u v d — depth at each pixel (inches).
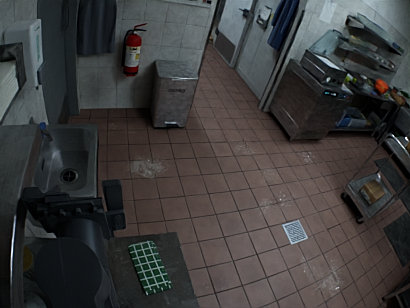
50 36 48.16
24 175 9.00
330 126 106.96
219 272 56.76
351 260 66.39
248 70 144.15
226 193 78.31
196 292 51.01
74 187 34.12
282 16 102.03
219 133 101.40
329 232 74.70
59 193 8.34
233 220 70.86
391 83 142.91
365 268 64.06
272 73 113.53
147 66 88.00
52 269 4.83
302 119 99.86
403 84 131.99
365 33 103.61
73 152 39.24
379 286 57.98
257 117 119.29
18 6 20.38
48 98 54.07
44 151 32.86
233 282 55.21
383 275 61.92
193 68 87.55
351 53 112.09
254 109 124.52
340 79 89.98
